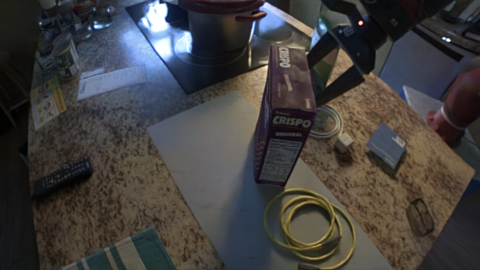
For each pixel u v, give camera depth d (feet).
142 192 1.532
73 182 1.511
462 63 4.018
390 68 5.983
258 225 1.429
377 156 1.770
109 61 2.416
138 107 1.995
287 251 1.330
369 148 1.761
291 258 1.302
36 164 1.582
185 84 2.160
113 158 1.678
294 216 1.468
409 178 1.640
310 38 2.785
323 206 1.491
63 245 1.228
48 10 3.007
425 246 1.278
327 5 0.945
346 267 1.249
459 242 3.952
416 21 0.945
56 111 1.947
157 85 2.170
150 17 3.034
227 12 2.039
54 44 2.070
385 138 1.827
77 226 1.330
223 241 1.361
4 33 4.744
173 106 2.012
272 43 2.646
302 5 7.817
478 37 3.644
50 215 1.341
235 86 2.187
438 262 3.706
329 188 1.597
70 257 1.188
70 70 2.171
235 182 1.605
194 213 1.461
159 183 1.580
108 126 1.859
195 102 2.047
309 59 1.451
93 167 1.573
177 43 2.589
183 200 1.516
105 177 1.578
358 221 1.442
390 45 5.618
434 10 0.873
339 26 1.269
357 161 1.737
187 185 1.577
